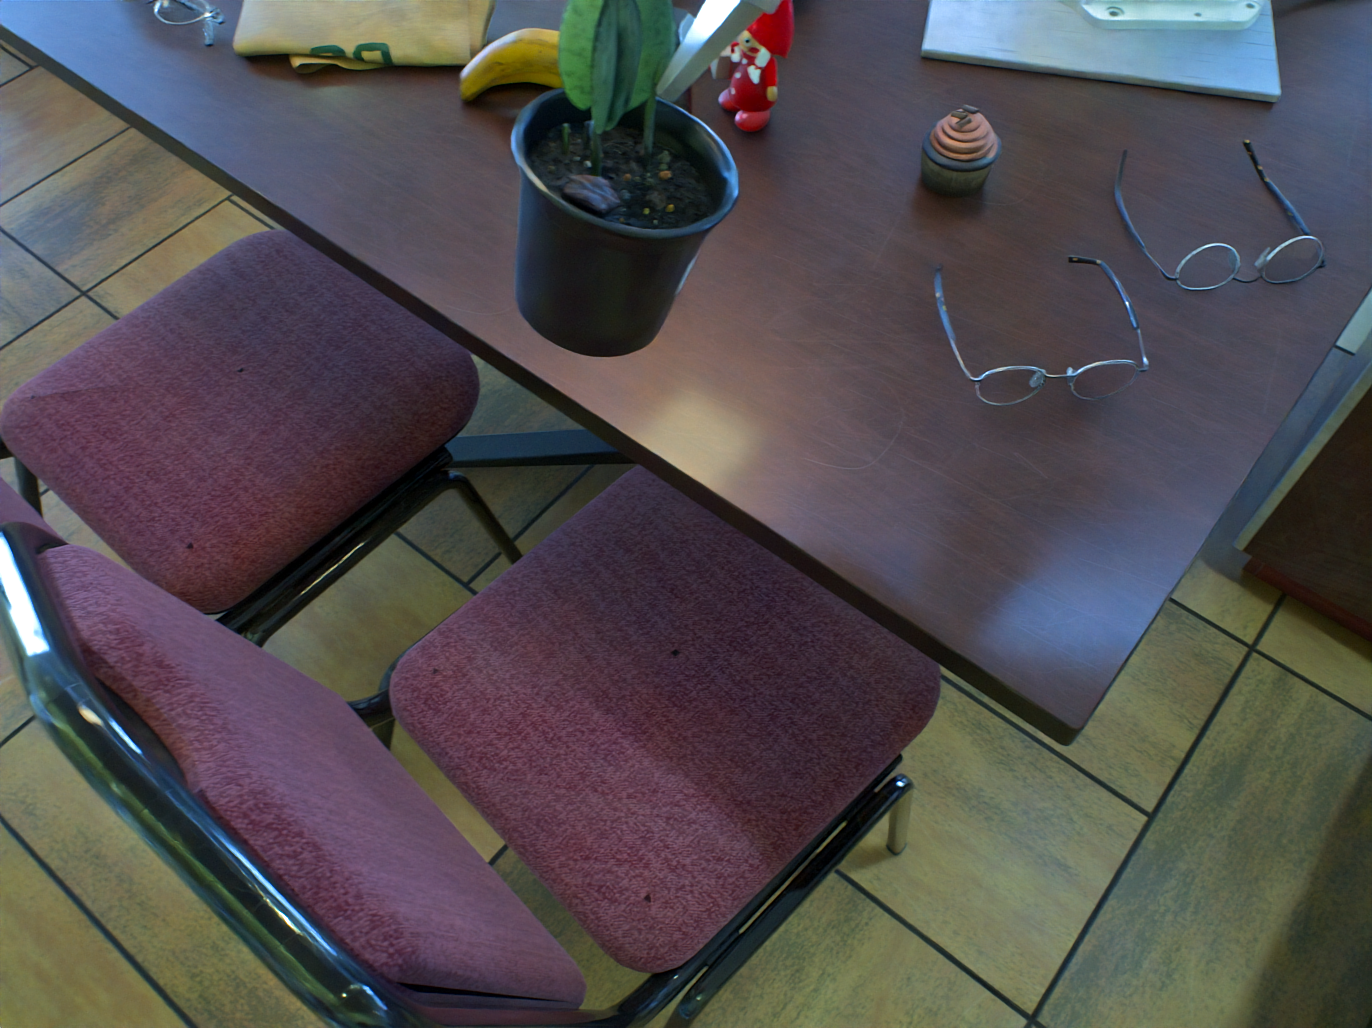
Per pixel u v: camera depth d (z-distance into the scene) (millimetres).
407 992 534
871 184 972
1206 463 810
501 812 970
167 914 1370
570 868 937
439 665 1031
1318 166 984
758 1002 1314
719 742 985
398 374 1217
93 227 2023
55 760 1477
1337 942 1349
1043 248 930
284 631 1580
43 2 1120
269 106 1031
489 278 912
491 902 753
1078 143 1001
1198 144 1000
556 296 608
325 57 1061
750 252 928
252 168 985
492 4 1077
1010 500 793
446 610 1597
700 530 1106
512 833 965
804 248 930
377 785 762
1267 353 867
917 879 1391
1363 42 1081
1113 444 820
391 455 1185
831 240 935
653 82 580
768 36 939
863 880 1390
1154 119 1019
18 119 2187
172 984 1326
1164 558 767
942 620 742
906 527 781
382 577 1627
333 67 1063
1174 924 1361
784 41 946
